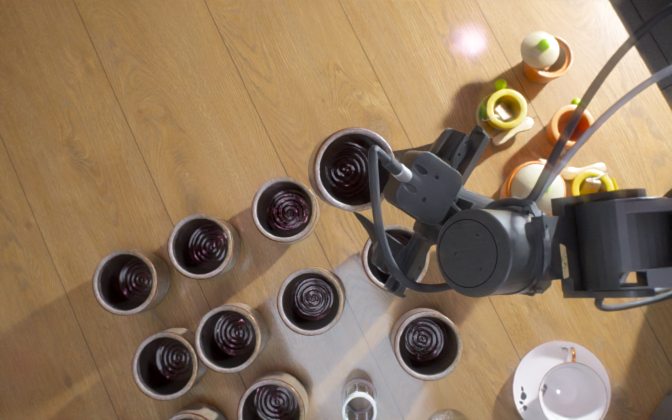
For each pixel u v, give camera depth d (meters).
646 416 0.719
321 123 0.777
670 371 0.724
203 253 0.751
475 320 0.741
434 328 0.729
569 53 0.729
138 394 0.750
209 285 0.761
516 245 0.371
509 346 0.736
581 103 0.407
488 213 0.379
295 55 0.788
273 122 0.780
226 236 0.695
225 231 0.694
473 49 0.778
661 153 0.753
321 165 0.595
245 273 0.760
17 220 0.782
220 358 0.725
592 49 0.771
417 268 0.511
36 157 0.790
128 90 0.794
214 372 0.749
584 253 0.394
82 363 0.757
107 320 0.762
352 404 0.737
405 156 0.437
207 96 0.788
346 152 0.599
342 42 0.787
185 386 0.679
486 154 0.763
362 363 0.742
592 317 0.735
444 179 0.430
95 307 0.764
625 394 0.723
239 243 0.735
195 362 0.680
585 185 0.720
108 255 0.697
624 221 0.370
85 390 0.754
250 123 0.781
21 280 0.773
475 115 0.769
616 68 0.767
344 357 0.743
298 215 0.752
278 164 0.774
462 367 0.735
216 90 0.788
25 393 0.757
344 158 0.599
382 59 0.782
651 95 0.761
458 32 0.782
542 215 0.426
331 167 0.598
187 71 0.793
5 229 0.781
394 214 0.760
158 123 0.787
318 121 0.777
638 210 0.368
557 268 0.391
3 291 0.772
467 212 0.391
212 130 0.783
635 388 0.724
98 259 0.771
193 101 0.788
